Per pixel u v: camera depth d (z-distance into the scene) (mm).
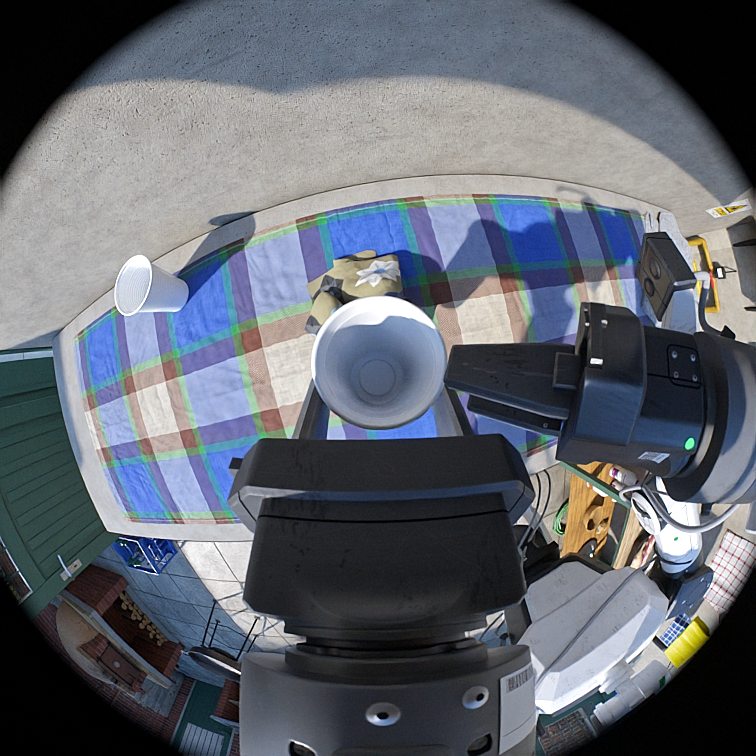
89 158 77
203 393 332
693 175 137
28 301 154
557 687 124
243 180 238
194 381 330
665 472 73
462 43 85
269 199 299
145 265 239
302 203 313
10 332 154
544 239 330
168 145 130
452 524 74
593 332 70
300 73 111
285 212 314
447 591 57
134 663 769
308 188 302
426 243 326
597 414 70
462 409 131
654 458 76
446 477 86
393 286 266
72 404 319
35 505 398
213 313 322
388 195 317
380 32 78
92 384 318
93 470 335
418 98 163
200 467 342
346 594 57
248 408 337
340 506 81
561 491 1536
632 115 101
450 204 321
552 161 270
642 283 118
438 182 317
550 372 104
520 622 293
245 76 95
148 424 332
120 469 337
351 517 78
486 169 312
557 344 106
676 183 199
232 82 96
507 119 189
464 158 282
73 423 323
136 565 1139
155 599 1535
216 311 322
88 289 265
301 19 54
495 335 341
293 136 192
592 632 174
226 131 151
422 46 94
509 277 334
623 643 122
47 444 597
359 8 51
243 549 1477
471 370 124
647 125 102
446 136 231
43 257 125
